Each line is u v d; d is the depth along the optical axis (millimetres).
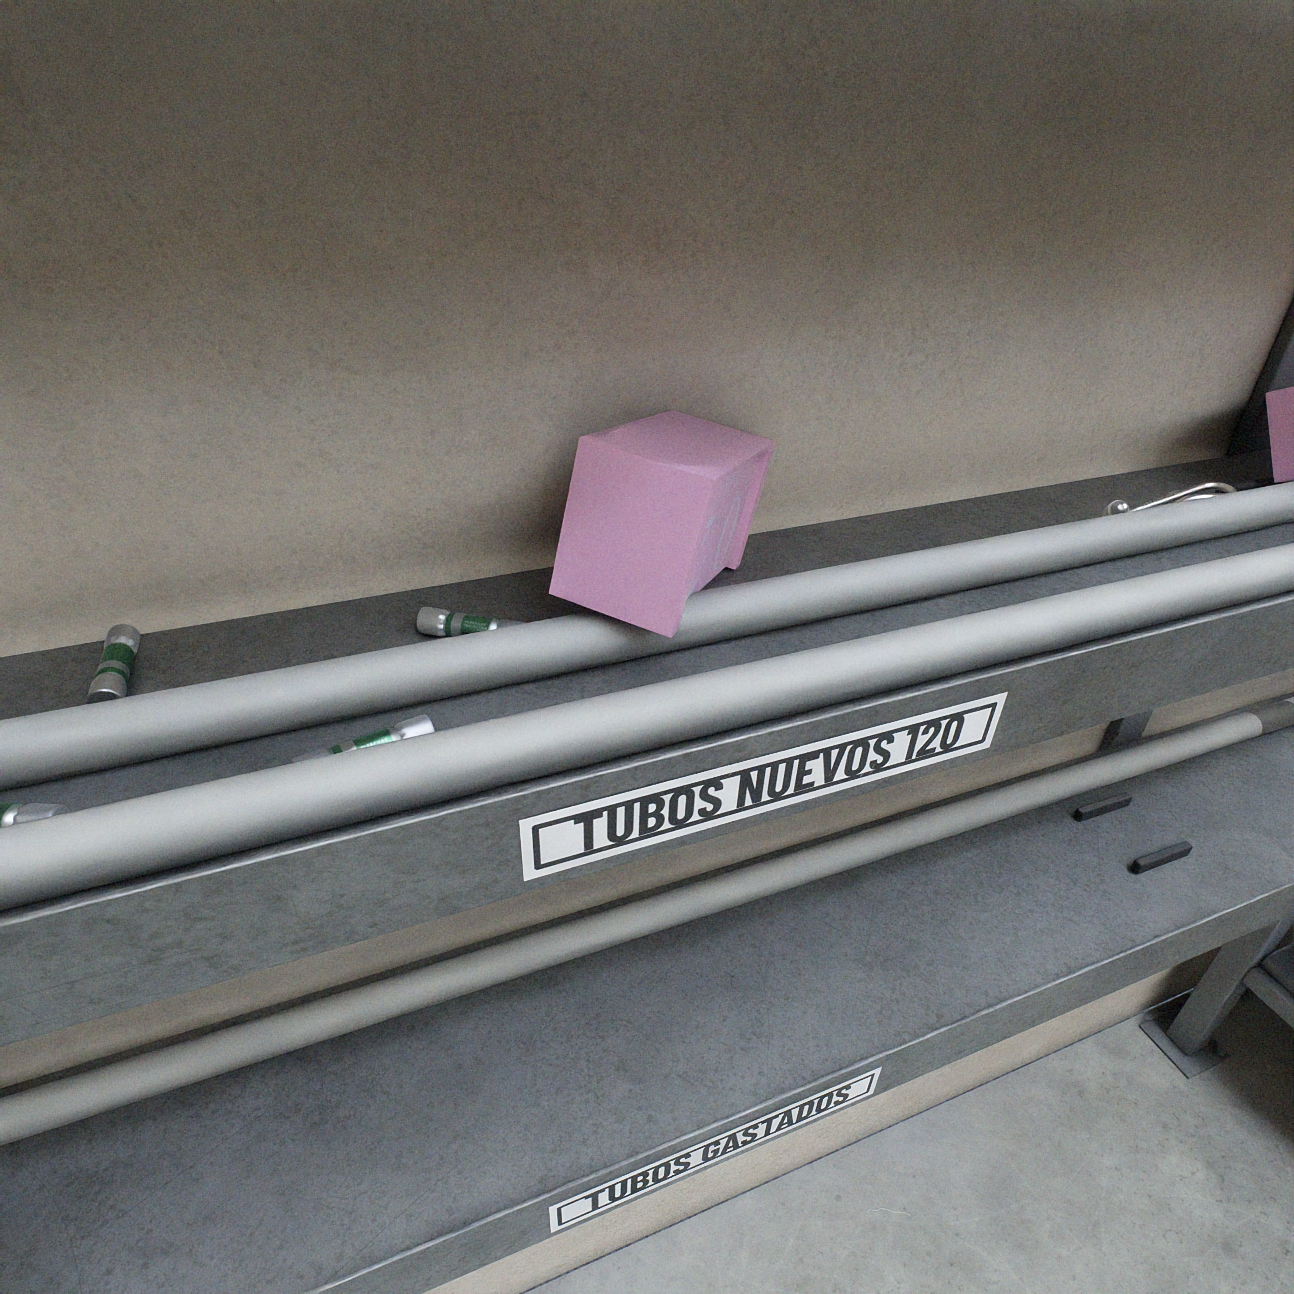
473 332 403
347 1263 452
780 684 353
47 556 384
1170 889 681
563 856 319
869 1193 1114
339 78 332
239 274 354
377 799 300
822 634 425
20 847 265
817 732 338
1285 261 583
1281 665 459
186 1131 504
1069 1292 1029
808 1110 533
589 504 361
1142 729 831
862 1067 531
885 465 543
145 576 405
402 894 298
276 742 345
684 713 338
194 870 289
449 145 358
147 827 276
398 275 377
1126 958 607
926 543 512
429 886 301
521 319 408
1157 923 653
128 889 255
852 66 404
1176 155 502
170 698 327
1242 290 582
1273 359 624
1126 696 414
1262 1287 1040
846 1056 556
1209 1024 1234
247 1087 527
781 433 500
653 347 441
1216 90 489
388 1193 480
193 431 379
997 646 391
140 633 418
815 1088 521
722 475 352
